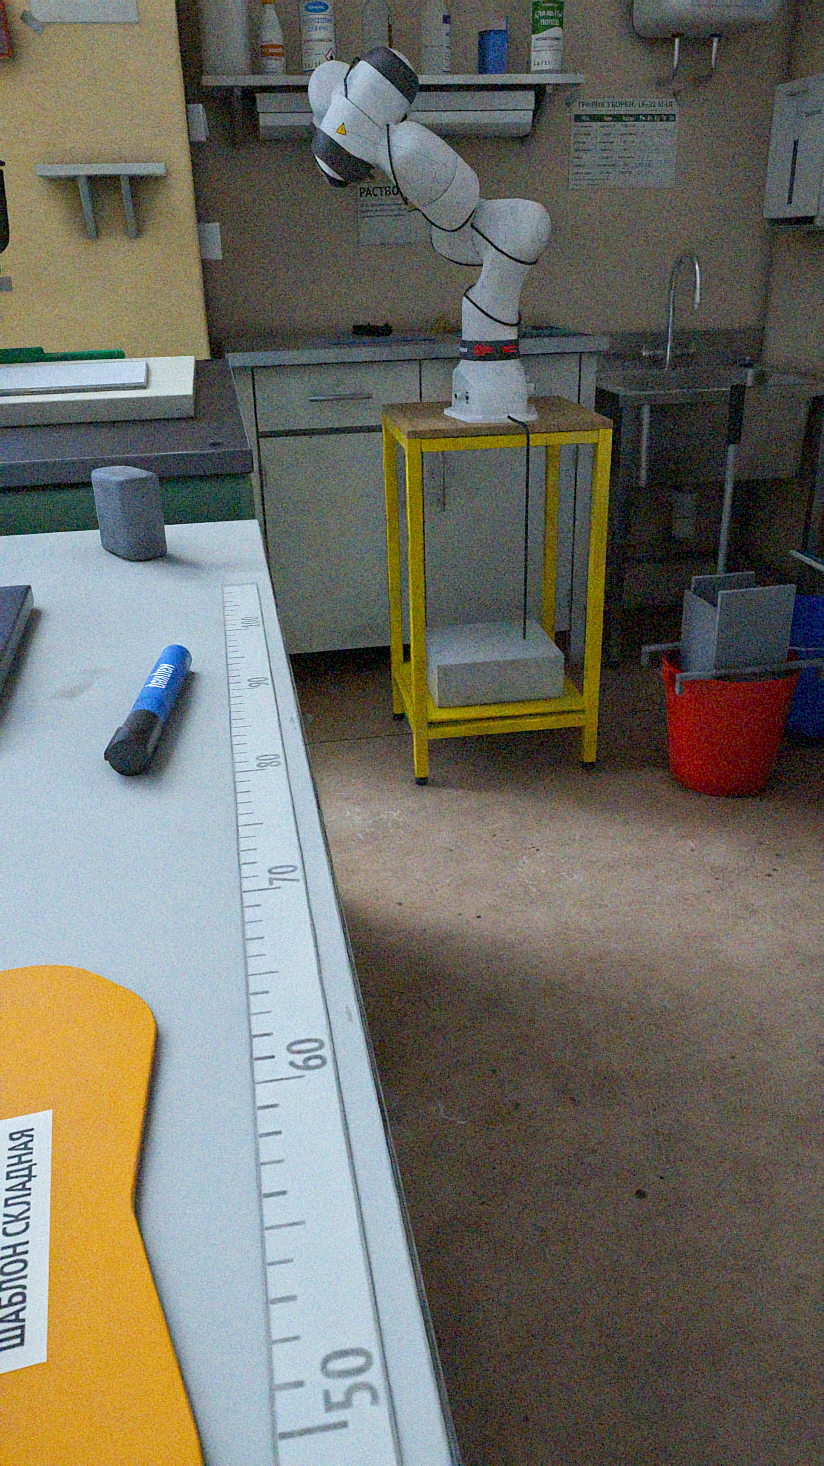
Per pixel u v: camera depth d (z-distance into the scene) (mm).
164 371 1362
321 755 2471
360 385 2553
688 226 2952
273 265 2809
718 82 2818
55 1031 318
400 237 2835
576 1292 1193
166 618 687
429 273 2884
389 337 2727
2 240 1763
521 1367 1116
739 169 2915
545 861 2024
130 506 797
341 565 2724
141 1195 267
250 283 2817
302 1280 243
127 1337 228
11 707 558
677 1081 1487
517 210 1965
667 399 2631
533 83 2531
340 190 2765
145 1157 278
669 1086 1479
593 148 2829
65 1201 261
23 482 942
